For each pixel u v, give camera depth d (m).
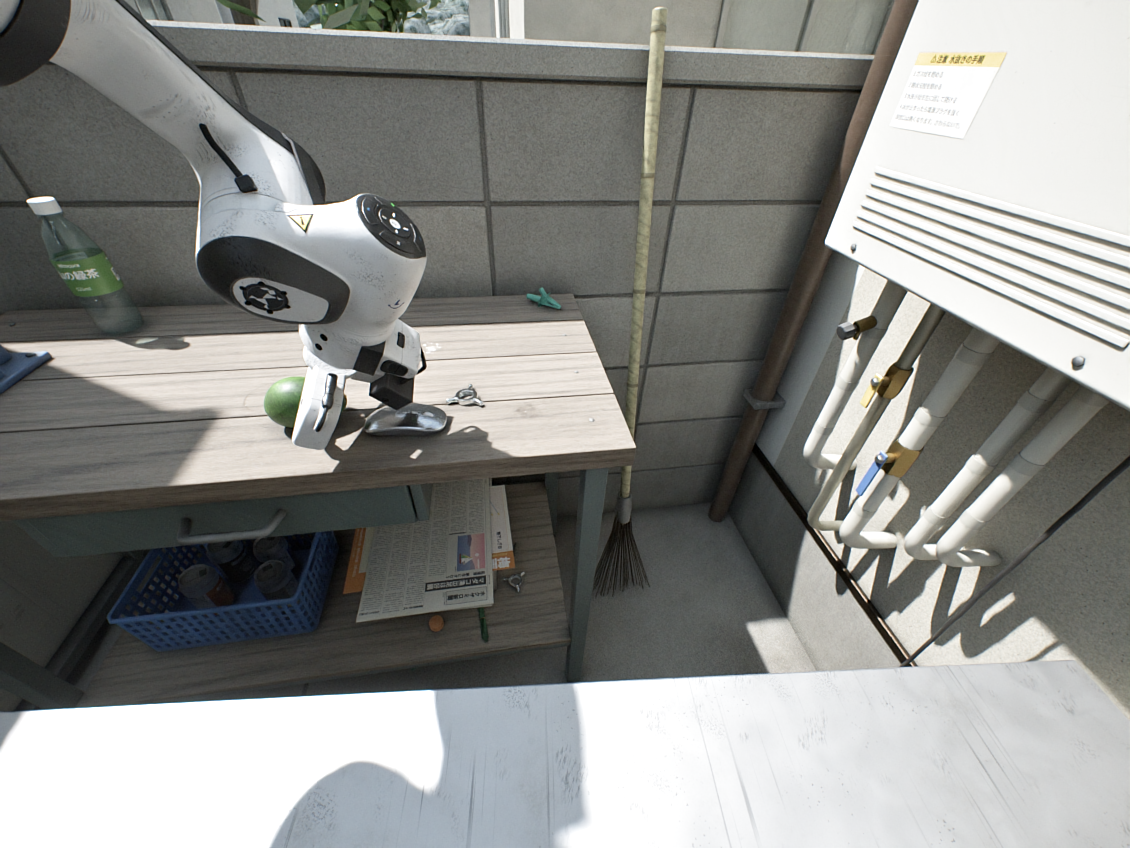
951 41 0.517
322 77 0.737
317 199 0.425
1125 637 0.588
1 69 0.256
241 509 0.606
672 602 1.330
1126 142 0.383
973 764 0.357
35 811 0.318
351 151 0.805
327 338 0.468
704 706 0.383
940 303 0.551
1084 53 0.406
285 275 0.370
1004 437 0.590
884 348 0.915
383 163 0.824
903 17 0.743
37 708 1.015
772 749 0.360
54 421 0.621
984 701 0.394
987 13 0.479
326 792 0.331
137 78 0.328
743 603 1.335
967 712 0.386
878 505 0.813
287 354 0.776
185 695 0.893
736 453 1.372
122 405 0.653
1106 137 0.395
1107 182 0.397
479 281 0.988
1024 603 0.700
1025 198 0.457
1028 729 0.378
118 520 0.586
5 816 0.316
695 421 1.363
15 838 0.307
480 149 0.835
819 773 0.349
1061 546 0.647
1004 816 0.333
